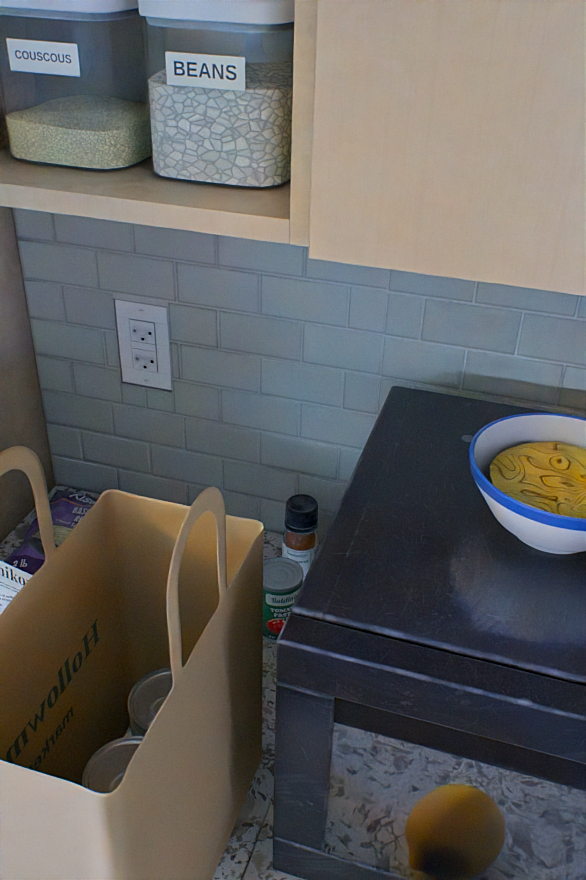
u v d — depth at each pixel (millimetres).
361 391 994
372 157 530
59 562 671
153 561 758
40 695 682
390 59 498
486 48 480
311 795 668
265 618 967
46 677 686
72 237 1006
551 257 528
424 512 713
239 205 615
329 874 716
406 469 765
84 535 704
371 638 593
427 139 515
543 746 563
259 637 746
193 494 1157
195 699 602
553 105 484
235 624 667
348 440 1034
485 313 899
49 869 551
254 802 810
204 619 776
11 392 1084
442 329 923
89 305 1049
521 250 531
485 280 548
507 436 723
